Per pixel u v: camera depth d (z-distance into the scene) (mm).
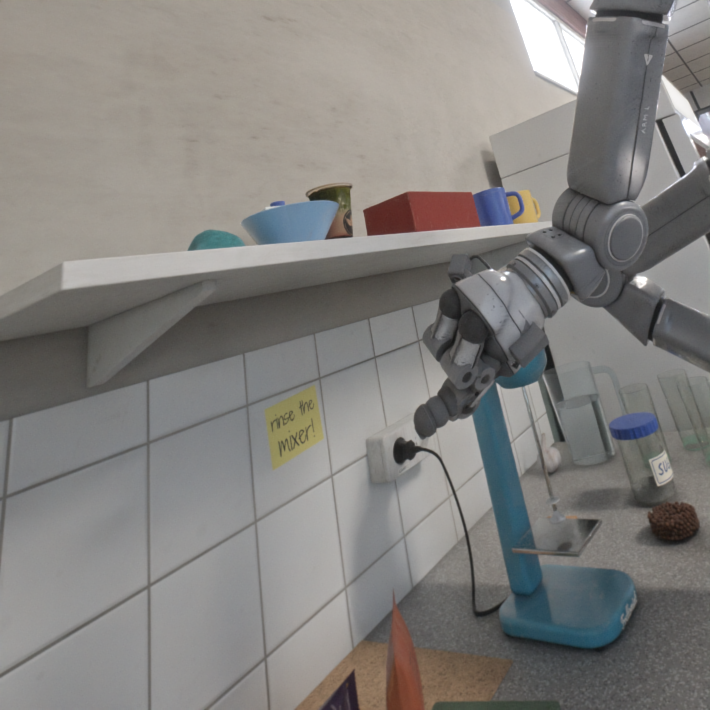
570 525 709
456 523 958
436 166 1433
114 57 797
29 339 578
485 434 764
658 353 1275
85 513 551
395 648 390
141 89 811
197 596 600
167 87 850
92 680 506
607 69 465
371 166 1200
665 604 640
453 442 1038
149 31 866
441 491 961
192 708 557
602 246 453
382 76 1398
